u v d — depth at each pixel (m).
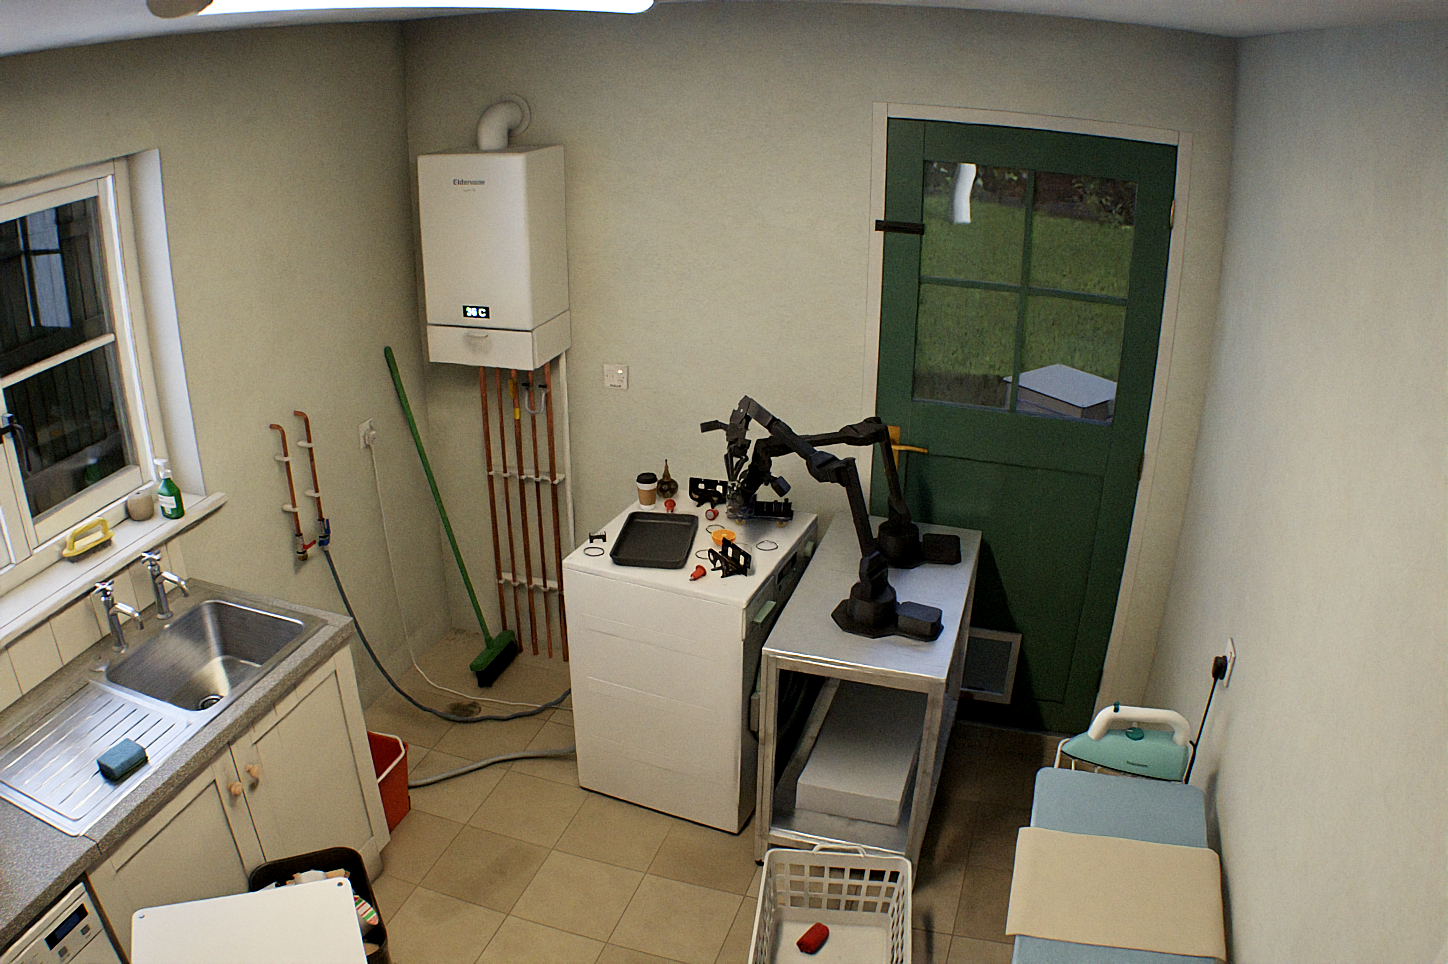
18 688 2.168
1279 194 2.059
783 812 3.037
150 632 2.484
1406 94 1.198
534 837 3.141
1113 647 3.384
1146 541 3.208
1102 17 2.496
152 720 2.148
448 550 4.144
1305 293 1.812
